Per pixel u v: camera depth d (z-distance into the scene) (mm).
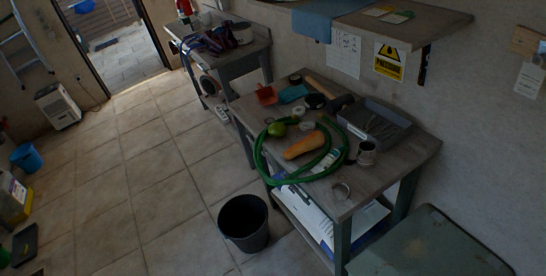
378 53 885
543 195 589
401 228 954
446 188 903
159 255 1634
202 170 2127
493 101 620
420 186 1022
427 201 1024
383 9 656
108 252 1709
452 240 880
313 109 1065
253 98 1217
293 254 1490
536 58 433
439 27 535
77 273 1622
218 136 2414
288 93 1183
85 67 3108
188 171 2151
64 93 2956
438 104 777
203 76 2386
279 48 1486
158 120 2815
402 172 772
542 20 427
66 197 2194
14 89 2767
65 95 2961
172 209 1890
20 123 2985
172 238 1711
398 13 621
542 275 655
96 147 2677
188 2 2506
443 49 677
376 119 953
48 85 2972
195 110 2818
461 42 623
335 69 1142
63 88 2998
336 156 835
